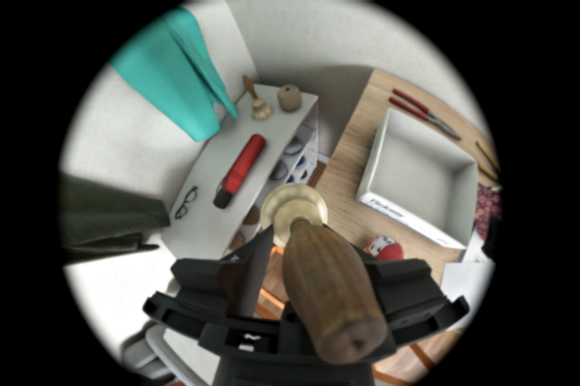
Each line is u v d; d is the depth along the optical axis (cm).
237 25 26.8
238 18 23.9
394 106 21.7
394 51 17.5
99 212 19.8
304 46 29.0
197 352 21.0
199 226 43.7
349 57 26.1
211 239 41.9
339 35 21.2
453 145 12.9
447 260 15.3
